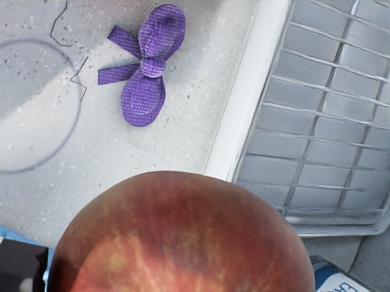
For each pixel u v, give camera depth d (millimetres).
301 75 365
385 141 440
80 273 128
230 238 127
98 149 305
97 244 129
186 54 316
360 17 379
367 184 444
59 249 139
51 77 277
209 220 128
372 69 403
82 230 135
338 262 465
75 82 284
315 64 369
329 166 385
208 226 127
